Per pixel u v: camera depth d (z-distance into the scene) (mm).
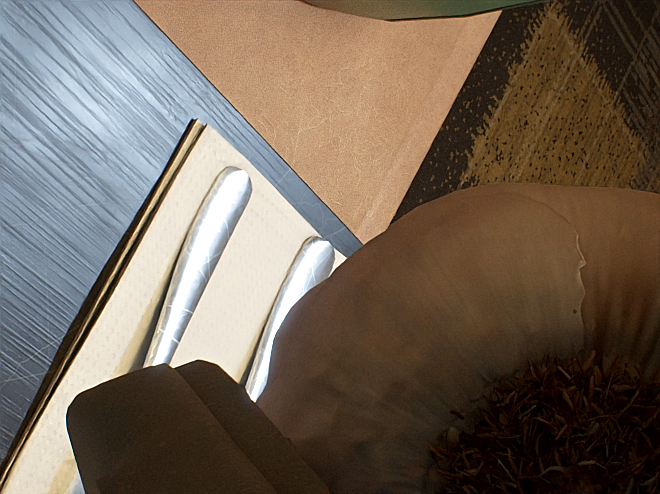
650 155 2179
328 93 978
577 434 116
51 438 451
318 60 965
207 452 96
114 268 463
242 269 501
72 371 452
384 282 123
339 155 996
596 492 115
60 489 457
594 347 117
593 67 2021
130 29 452
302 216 525
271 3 926
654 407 116
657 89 2162
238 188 489
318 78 969
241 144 496
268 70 933
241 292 503
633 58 2096
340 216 1008
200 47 888
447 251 122
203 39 889
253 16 917
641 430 116
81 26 437
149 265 468
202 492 92
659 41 2143
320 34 962
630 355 117
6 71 420
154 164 469
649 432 116
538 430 117
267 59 931
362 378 119
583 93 2013
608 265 119
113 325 461
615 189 130
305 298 131
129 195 464
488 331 117
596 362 117
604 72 2044
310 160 977
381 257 126
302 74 956
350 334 122
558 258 119
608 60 2047
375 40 1002
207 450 96
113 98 452
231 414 101
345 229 544
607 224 123
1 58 418
